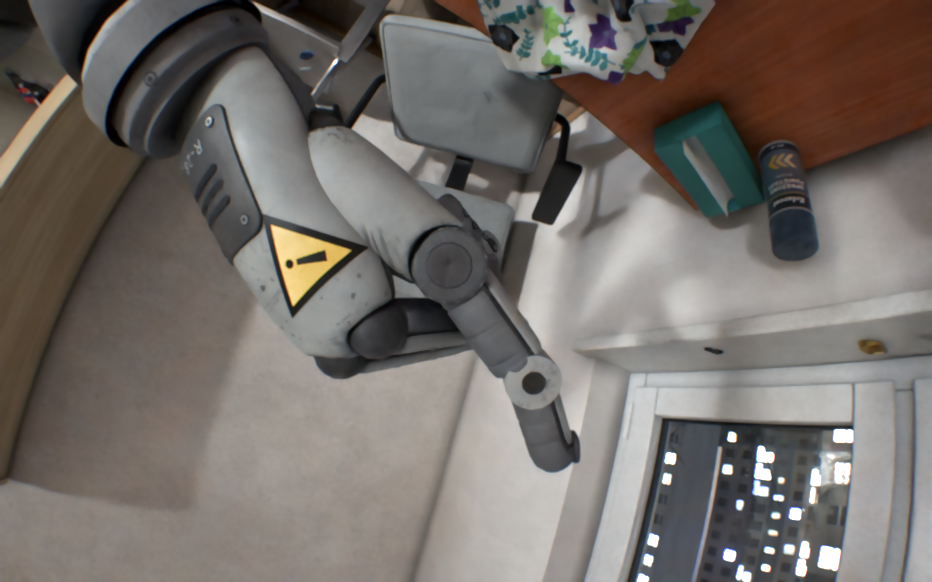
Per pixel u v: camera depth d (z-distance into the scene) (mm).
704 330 513
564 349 867
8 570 415
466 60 759
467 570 803
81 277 679
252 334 906
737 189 482
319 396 971
